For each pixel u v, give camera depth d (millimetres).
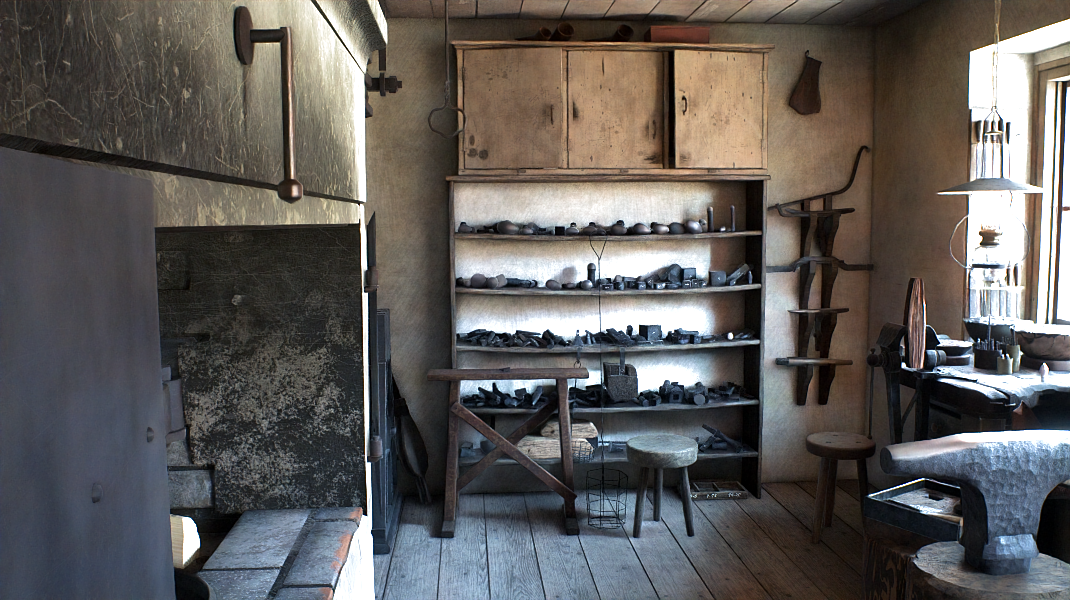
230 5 820
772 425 4503
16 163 298
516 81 3930
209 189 764
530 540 3746
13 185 295
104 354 402
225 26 802
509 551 3621
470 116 3965
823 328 4432
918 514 2050
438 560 3529
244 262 1820
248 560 1553
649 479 4475
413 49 4165
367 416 1910
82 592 355
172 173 677
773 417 4499
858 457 3560
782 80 4331
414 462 4171
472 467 3970
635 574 3371
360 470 1859
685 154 4007
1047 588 1581
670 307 4396
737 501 4237
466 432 4369
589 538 3763
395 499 4098
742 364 4457
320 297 1838
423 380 4325
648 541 3721
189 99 696
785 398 4495
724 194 4363
